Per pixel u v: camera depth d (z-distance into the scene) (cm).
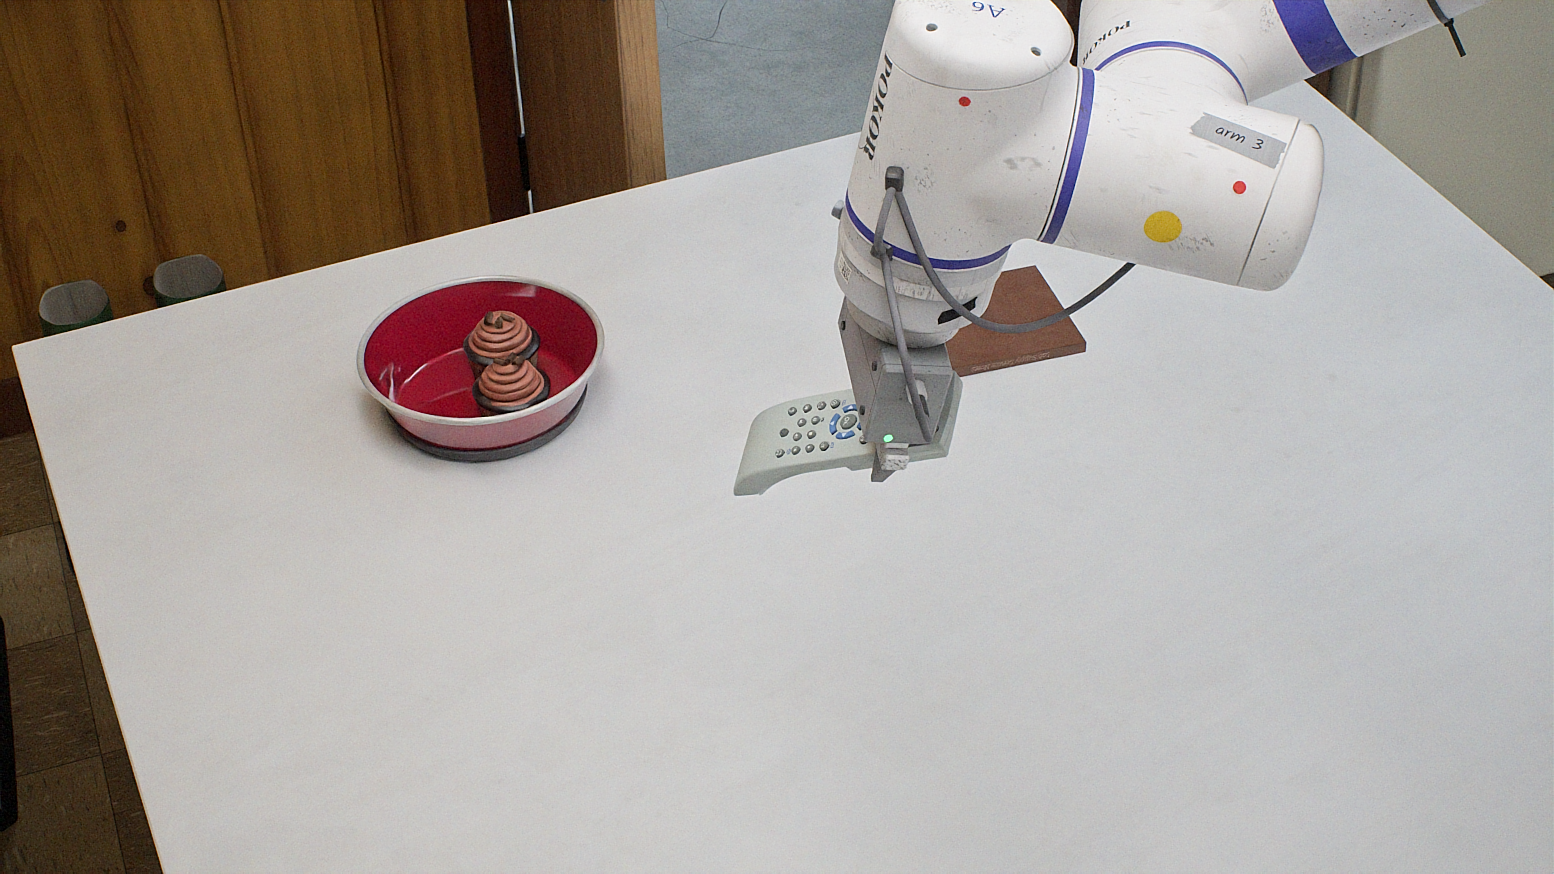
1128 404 206.3
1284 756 173.2
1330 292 218.3
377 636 186.4
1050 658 182.0
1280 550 190.8
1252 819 168.5
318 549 194.7
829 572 190.6
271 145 326.6
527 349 208.2
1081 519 194.6
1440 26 313.3
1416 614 184.4
